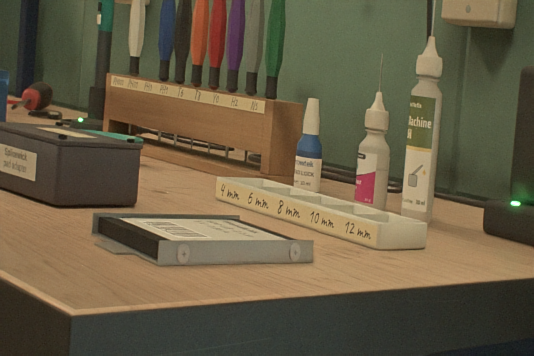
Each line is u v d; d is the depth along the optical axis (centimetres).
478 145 101.2
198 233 53.1
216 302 43.1
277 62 91.5
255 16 93.4
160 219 56.0
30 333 40.1
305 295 46.9
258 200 71.7
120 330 39.4
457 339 55.5
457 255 64.9
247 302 44.1
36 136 62.9
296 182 84.8
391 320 51.3
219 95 95.0
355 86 114.5
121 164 65.0
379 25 111.8
